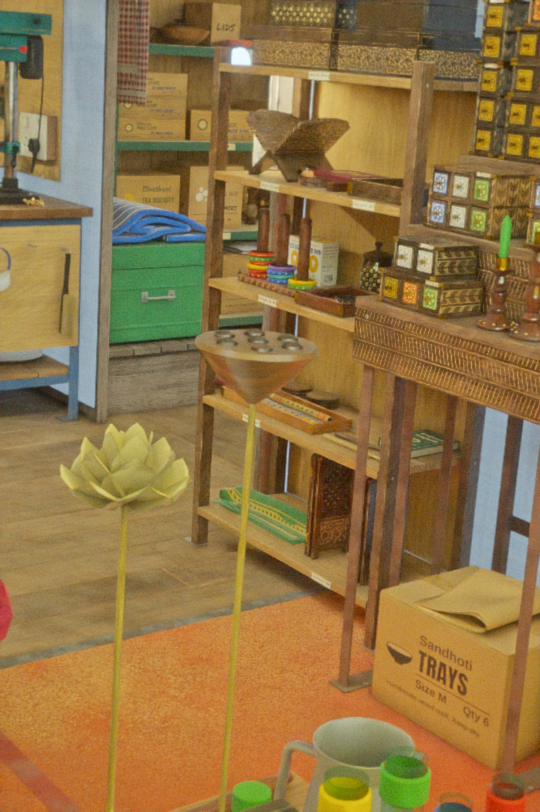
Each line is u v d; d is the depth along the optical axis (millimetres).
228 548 3847
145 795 2573
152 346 5130
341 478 3469
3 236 4609
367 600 3239
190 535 3929
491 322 2582
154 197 6223
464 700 2784
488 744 2744
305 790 1245
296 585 3615
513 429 3177
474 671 2751
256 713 2914
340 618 3426
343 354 3710
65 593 3469
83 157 4844
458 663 2785
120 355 5038
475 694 2756
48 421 4981
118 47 4999
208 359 709
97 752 2715
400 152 3433
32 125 5001
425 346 2689
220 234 3632
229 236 6437
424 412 3465
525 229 2765
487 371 2555
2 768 2635
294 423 3469
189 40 6151
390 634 2944
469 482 3306
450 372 2638
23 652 3127
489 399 2559
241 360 691
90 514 4048
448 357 2638
